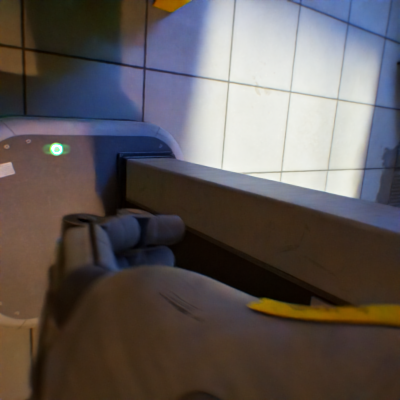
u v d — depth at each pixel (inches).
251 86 46.98
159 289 2.20
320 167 59.26
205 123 43.83
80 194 26.48
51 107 33.22
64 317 2.49
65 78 33.43
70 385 2.20
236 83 45.42
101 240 3.48
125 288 2.28
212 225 19.02
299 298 14.58
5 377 35.68
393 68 66.36
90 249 3.14
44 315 3.64
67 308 2.48
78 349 2.22
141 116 38.68
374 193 71.41
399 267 11.23
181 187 21.21
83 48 33.83
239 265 17.47
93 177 26.80
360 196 68.51
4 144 22.93
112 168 27.55
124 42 36.00
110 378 2.01
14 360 35.87
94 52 34.49
